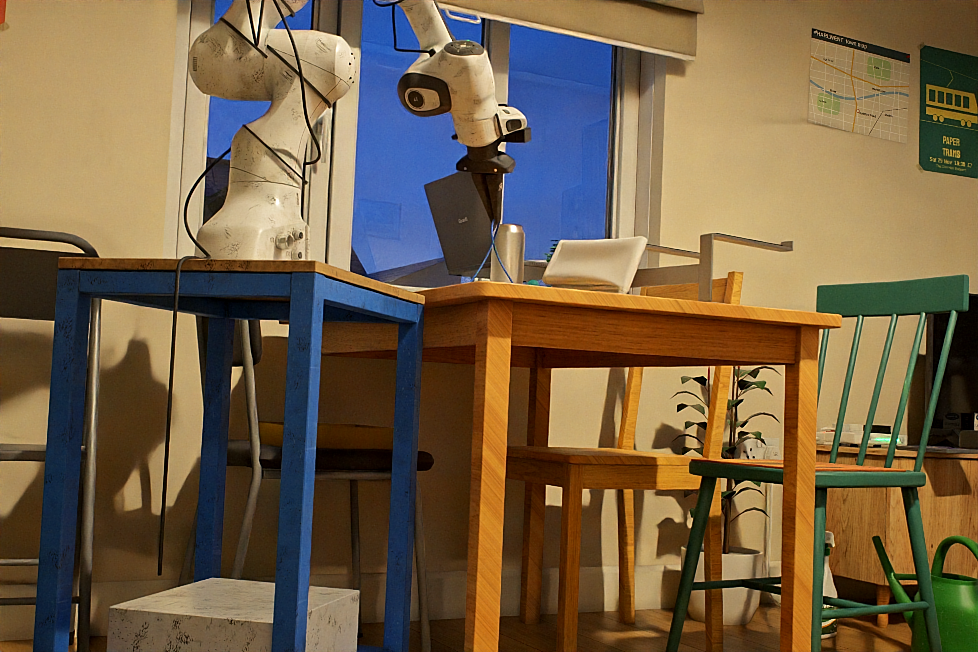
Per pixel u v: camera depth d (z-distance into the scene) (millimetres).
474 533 1836
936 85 3886
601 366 2759
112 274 1590
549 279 2287
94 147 2667
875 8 3776
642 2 3269
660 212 3371
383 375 2965
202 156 2934
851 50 3720
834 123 3675
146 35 2728
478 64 2061
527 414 3148
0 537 2549
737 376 3161
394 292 1818
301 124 1775
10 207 2582
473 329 1919
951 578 2761
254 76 1765
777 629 3059
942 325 3511
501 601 3078
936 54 3893
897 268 3780
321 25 3077
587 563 3216
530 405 3031
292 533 1497
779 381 3543
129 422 2680
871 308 2712
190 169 2909
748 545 3469
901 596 2870
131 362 2687
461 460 3055
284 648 1489
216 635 1602
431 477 3015
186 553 2552
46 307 2354
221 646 1599
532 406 3021
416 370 1936
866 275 3718
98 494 2644
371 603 2914
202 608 1662
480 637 1818
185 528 2729
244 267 1540
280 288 1527
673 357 2503
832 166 3670
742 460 2539
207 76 1774
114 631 1641
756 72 3545
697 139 3437
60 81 2639
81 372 1613
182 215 2896
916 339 2578
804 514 2119
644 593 3281
